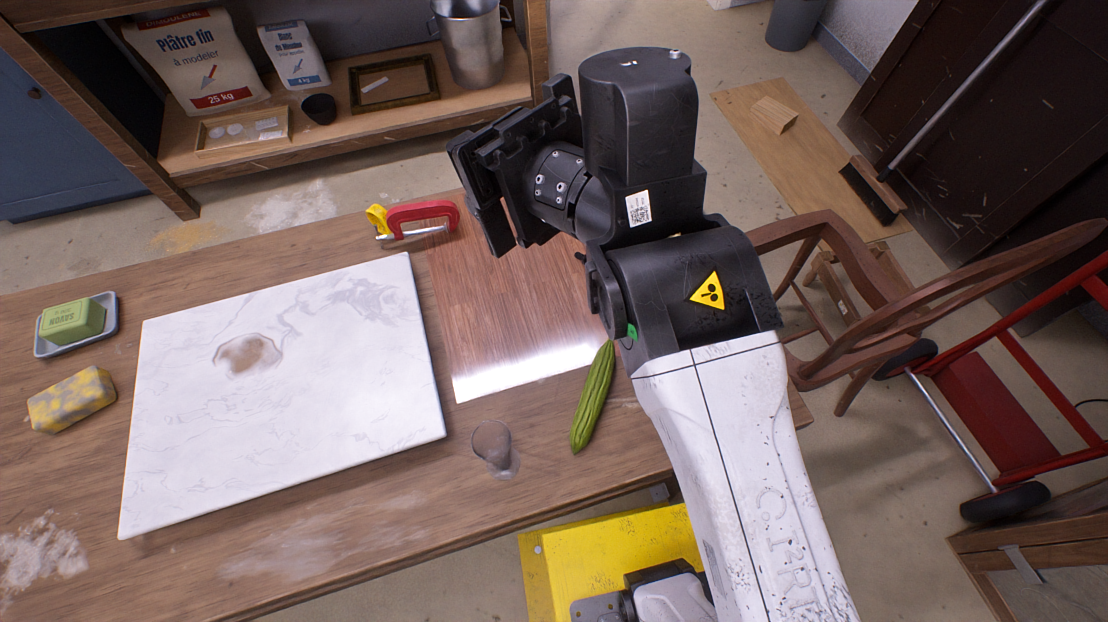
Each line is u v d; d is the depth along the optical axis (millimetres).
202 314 810
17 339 841
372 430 707
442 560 1335
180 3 1381
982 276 693
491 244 382
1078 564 1005
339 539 675
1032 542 1090
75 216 1981
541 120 334
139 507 660
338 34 2188
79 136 1700
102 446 746
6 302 879
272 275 898
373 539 674
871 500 1392
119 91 1904
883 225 1848
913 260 1799
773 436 214
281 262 912
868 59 2224
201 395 739
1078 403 1514
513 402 768
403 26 2241
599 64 252
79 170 1803
